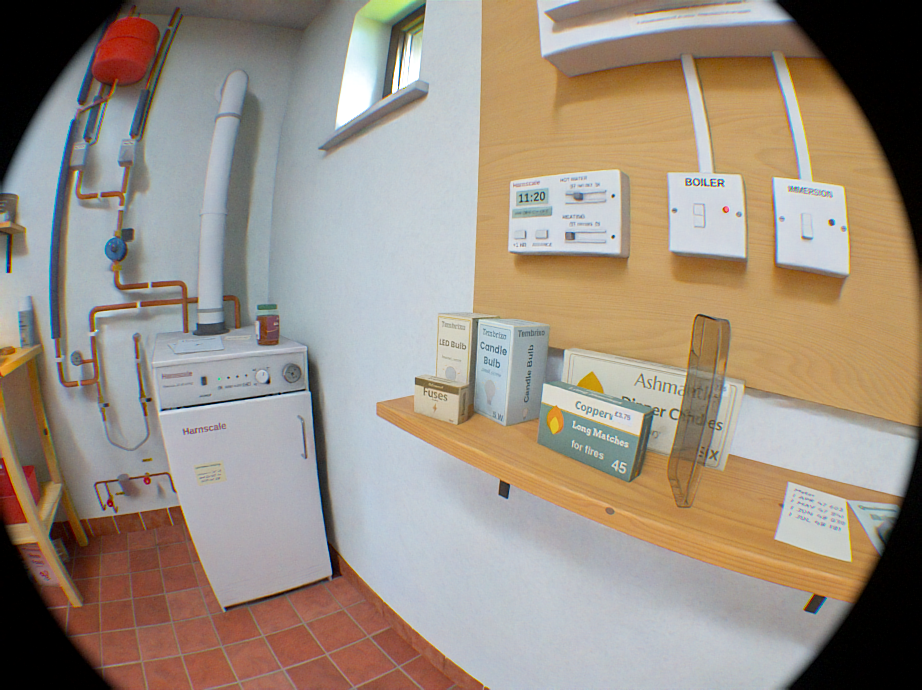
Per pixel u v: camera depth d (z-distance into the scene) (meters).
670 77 0.303
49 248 0.751
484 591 0.654
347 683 0.725
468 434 0.405
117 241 0.889
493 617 0.641
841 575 0.108
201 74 1.009
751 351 0.298
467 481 0.662
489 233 0.550
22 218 0.621
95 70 0.574
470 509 0.663
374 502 0.938
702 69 0.268
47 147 0.619
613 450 0.307
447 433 0.405
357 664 0.806
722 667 0.284
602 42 0.300
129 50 0.603
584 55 0.338
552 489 0.301
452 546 0.714
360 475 0.977
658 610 0.385
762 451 0.300
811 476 0.243
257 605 0.965
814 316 0.237
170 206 1.110
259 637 0.825
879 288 0.170
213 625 0.807
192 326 1.274
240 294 1.399
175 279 1.191
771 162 0.244
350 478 1.028
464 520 0.679
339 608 1.040
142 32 0.607
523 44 0.444
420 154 0.676
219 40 0.993
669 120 0.322
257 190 1.353
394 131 0.734
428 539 0.774
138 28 0.584
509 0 0.439
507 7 0.446
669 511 0.243
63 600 0.550
